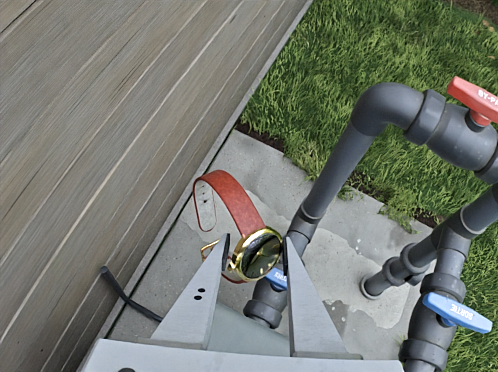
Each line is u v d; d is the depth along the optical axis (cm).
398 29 165.3
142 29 54.8
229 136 132.2
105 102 55.1
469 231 71.0
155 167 87.5
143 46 57.5
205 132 112.5
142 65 60.2
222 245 24.7
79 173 57.1
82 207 62.8
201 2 68.7
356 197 128.7
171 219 117.9
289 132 136.9
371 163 136.5
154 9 55.1
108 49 49.4
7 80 35.0
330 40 156.5
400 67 155.7
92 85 49.9
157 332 17.0
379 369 13.6
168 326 17.4
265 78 145.8
